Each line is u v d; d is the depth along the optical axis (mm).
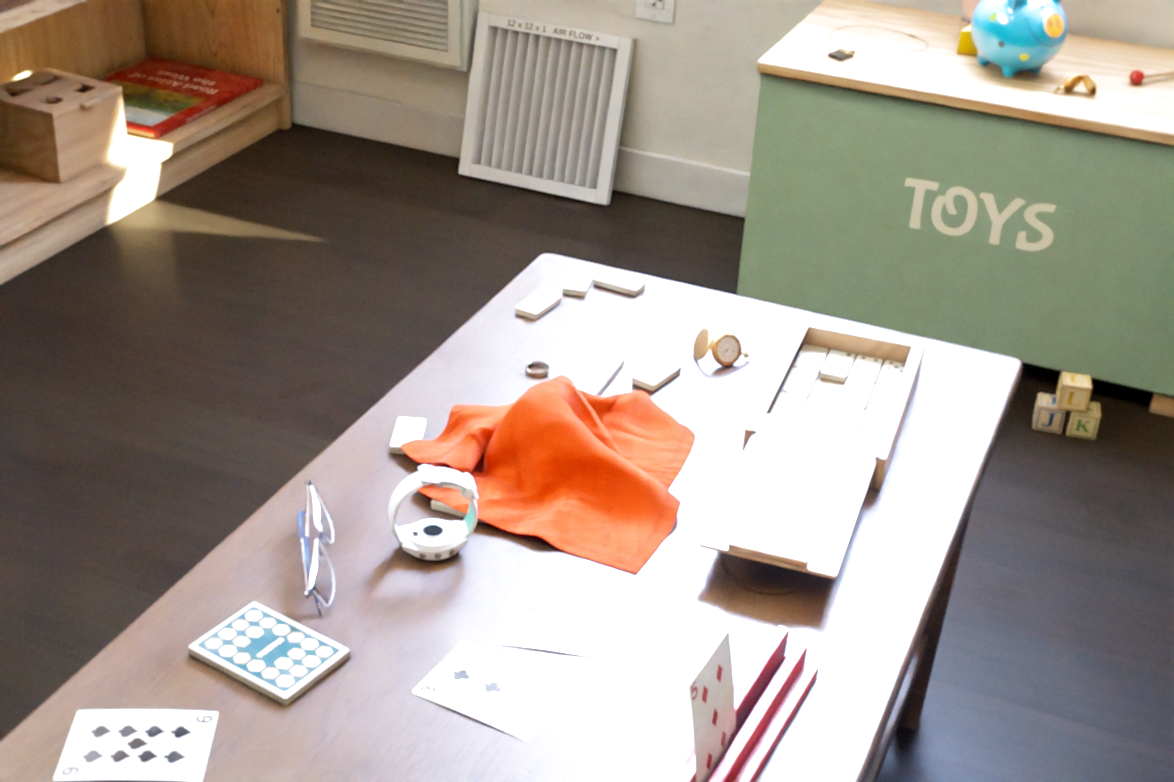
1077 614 1905
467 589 1168
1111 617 1903
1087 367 2336
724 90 2800
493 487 1267
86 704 1040
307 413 2209
